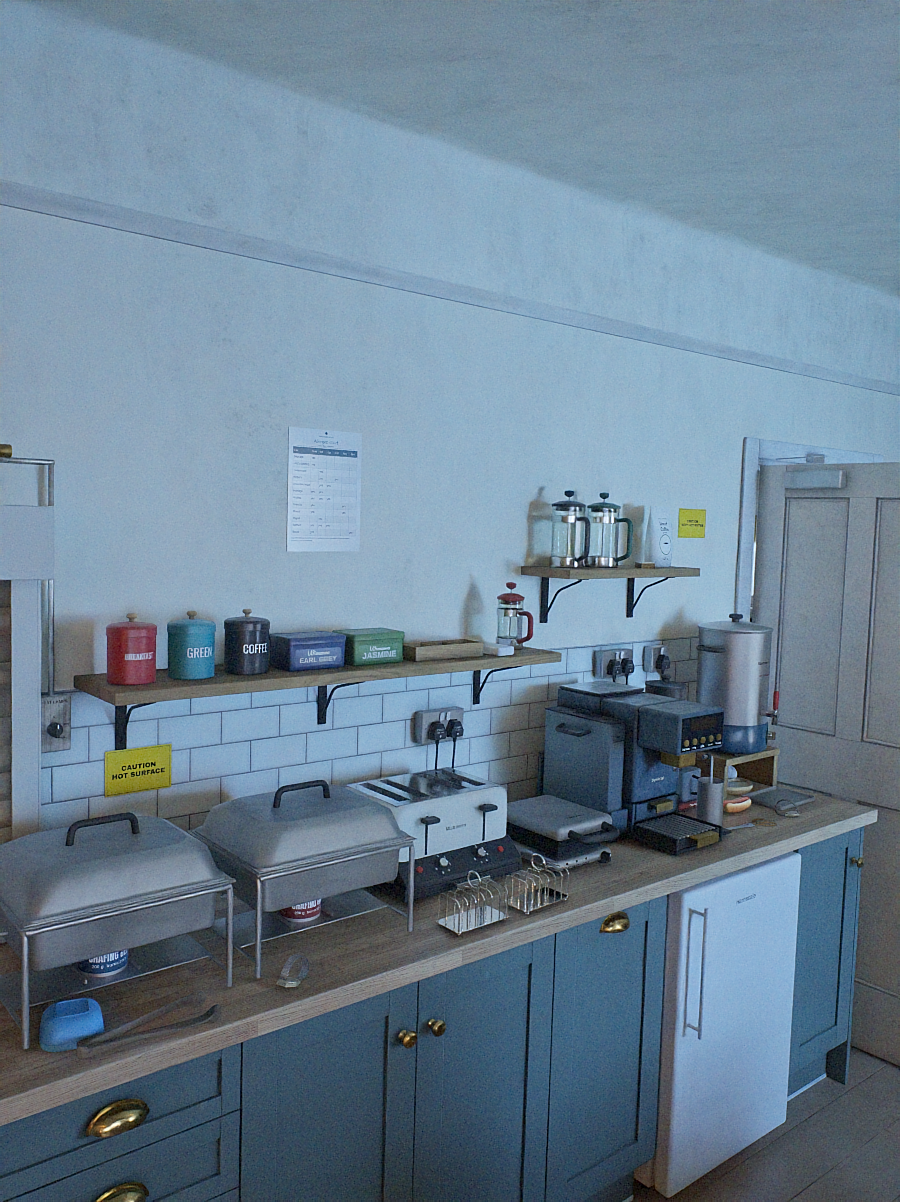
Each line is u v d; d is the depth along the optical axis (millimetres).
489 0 1849
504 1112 2158
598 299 2966
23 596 1896
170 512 2161
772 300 3537
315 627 2421
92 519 2054
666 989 2502
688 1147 2552
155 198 2085
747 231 3243
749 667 3111
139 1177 1619
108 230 2028
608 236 2972
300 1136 1817
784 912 2761
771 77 2130
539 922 2112
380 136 2427
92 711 2078
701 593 3406
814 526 3419
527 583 2870
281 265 2285
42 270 1952
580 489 2981
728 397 3416
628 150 2571
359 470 2464
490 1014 2107
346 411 2429
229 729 2286
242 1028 1665
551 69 2124
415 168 2503
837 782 3370
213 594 2241
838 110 2288
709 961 2546
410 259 2515
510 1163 2183
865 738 3299
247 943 1882
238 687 2033
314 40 2025
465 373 2660
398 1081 1947
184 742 2217
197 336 2168
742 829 2797
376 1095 1924
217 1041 1637
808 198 2902
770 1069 2779
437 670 2368
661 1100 2523
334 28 1973
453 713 2671
